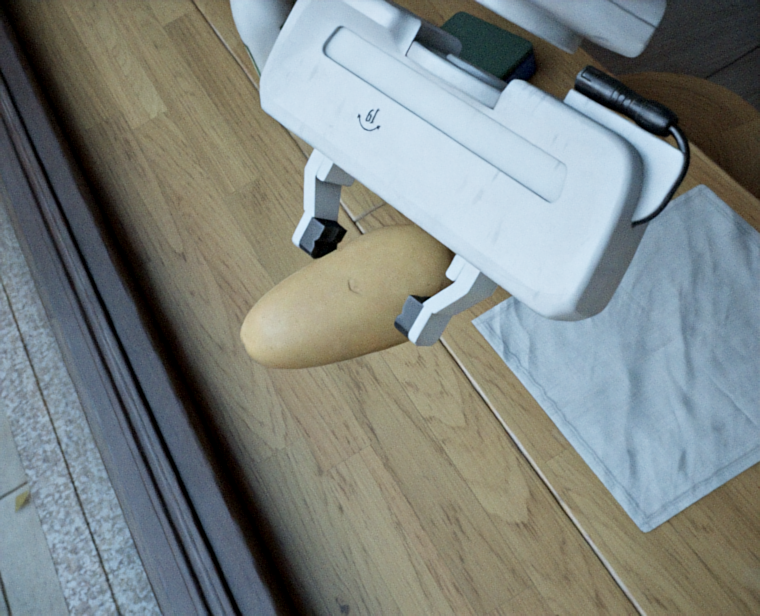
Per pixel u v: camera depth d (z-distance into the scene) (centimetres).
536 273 37.7
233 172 91.1
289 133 92.4
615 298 73.1
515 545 64.6
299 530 69.1
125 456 59.8
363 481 69.9
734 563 60.5
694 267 72.9
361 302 43.1
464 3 96.3
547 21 38.0
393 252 44.2
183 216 89.5
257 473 72.5
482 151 39.6
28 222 72.9
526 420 69.4
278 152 91.1
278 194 88.0
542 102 37.9
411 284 43.7
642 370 69.2
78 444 51.4
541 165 38.0
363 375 75.0
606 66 202.4
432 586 64.4
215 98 97.7
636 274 73.8
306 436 73.2
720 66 194.6
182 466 68.0
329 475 70.9
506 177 38.7
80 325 69.4
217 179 91.1
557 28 38.3
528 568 63.5
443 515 67.0
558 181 37.6
